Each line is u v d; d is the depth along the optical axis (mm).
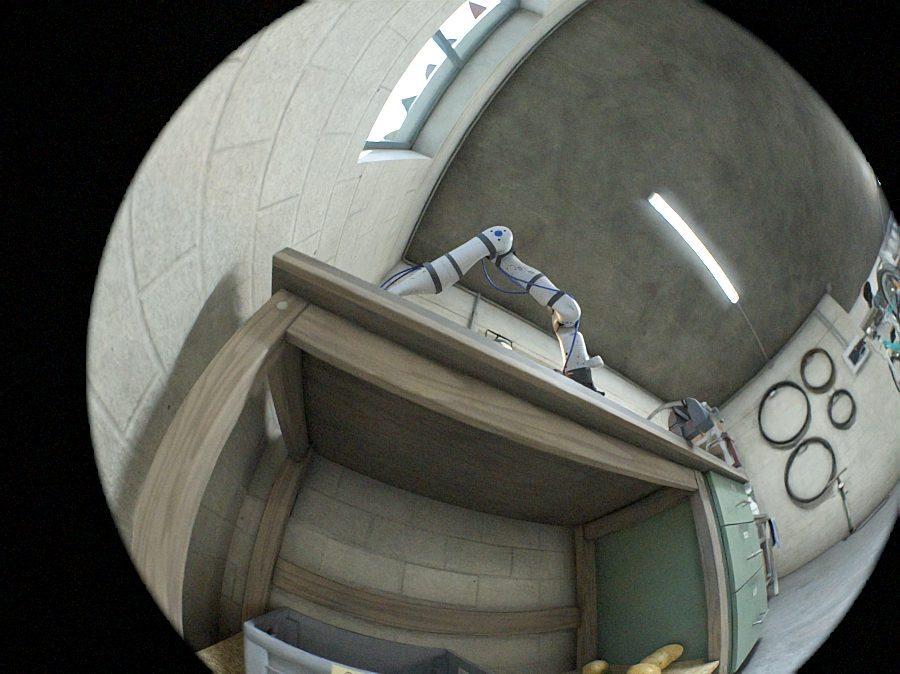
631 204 1359
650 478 533
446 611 552
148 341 97
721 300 1716
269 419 598
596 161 1202
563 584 825
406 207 1096
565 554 929
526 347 1757
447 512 836
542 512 875
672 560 630
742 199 1116
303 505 580
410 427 548
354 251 801
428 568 667
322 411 539
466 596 653
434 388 383
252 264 303
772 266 1388
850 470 685
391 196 825
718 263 1512
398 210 1011
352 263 844
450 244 1626
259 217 257
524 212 1471
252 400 467
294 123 181
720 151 929
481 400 417
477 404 408
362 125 351
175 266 117
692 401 666
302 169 287
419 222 1478
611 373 2224
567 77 824
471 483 718
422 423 535
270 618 168
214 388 181
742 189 1062
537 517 917
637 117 943
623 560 802
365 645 305
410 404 496
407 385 361
